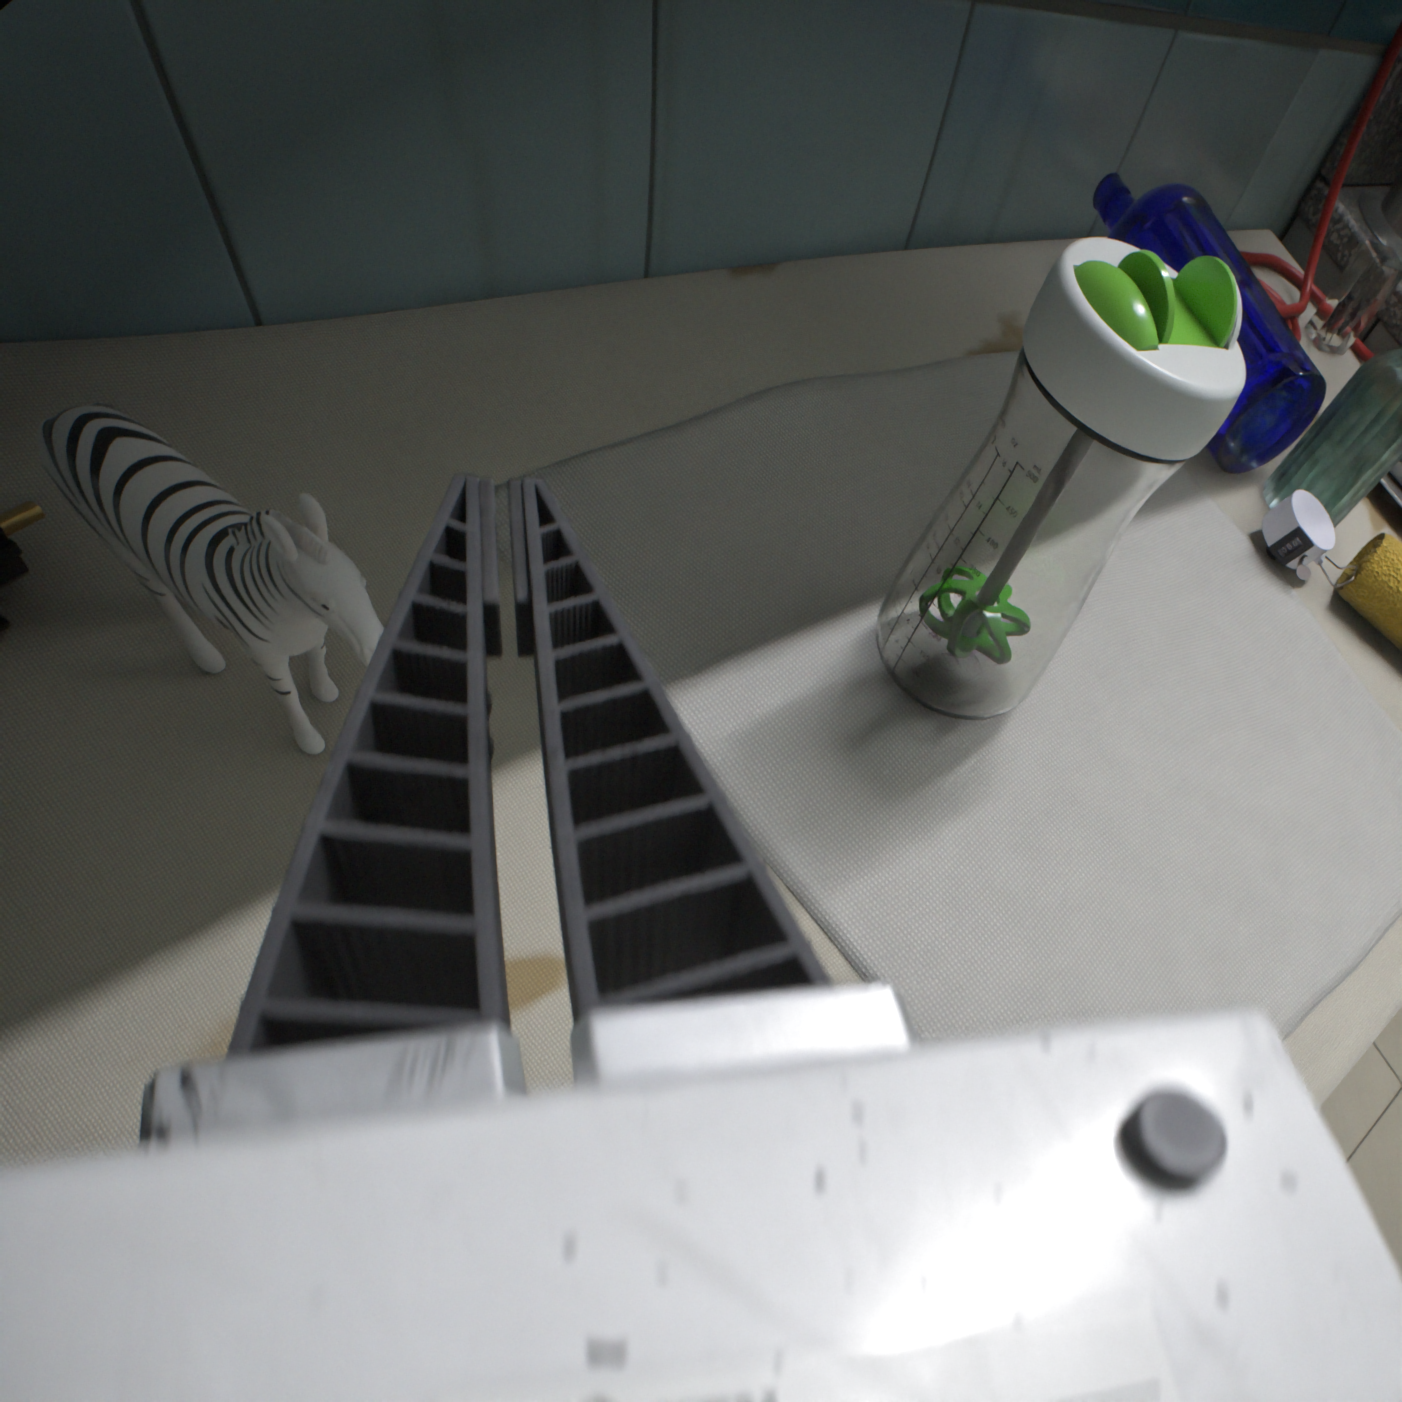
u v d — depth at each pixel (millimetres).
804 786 374
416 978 73
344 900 77
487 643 99
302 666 304
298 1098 56
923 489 449
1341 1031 463
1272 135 636
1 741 259
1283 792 492
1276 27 553
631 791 89
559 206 370
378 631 236
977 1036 54
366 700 79
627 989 84
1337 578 587
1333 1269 52
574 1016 79
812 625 397
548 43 324
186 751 281
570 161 359
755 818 362
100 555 284
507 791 326
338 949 69
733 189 414
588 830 78
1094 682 456
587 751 92
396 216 335
